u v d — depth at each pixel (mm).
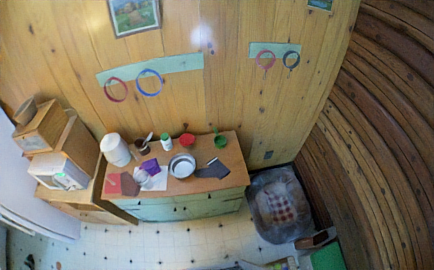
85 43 567
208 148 1113
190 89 923
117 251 1207
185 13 611
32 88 582
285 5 630
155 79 829
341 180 1079
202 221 1527
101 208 920
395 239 456
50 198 739
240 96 1026
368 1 515
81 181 799
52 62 550
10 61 377
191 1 574
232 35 730
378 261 524
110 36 592
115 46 637
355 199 904
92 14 482
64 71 619
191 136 1104
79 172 796
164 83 859
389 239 507
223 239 1398
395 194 550
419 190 379
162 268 1159
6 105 529
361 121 852
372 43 623
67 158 703
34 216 666
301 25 716
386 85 603
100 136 1037
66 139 689
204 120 1125
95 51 617
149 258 1216
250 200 1599
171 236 1402
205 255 1283
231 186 927
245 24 694
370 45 641
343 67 944
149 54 718
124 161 968
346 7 617
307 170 1601
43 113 565
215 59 814
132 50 679
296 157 1818
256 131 1317
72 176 718
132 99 885
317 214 1398
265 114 1189
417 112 420
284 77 968
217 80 912
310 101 1170
